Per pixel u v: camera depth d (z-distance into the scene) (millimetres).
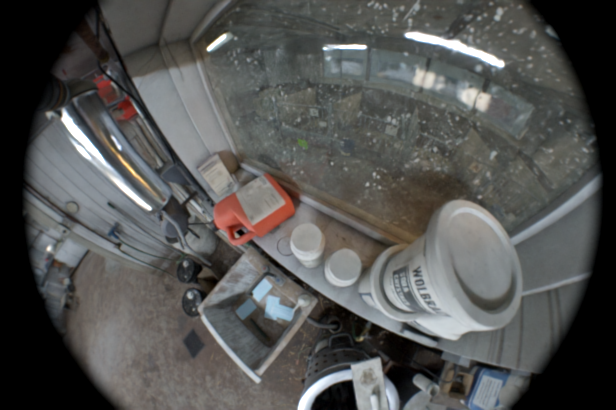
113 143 203
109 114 169
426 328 177
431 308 92
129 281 1102
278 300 870
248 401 495
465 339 120
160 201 430
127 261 830
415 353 733
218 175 539
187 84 322
